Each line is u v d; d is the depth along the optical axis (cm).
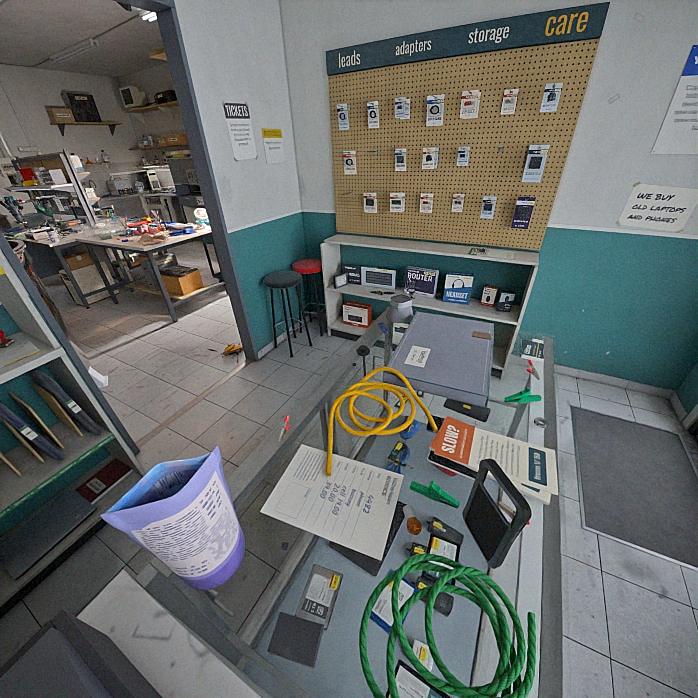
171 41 144.2
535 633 35.1
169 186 651.9
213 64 161.4
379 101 188.8
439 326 92.4
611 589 113.1
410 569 41.4
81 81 528.8
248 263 219.7
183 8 141.2
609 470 155.3
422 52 165.5
